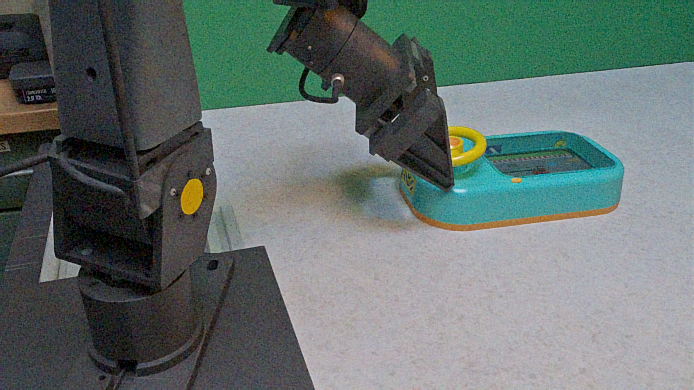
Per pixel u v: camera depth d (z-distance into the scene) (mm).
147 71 290
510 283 516
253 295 440
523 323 472
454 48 924
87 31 289
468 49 932
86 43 292
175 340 364
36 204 623
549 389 414
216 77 830
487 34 930
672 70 1039
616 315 482
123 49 284
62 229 345
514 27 939
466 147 650
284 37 493
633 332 465
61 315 418
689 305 494
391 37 882
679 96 926
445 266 535
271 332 407
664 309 489
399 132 509
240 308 427
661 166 715
